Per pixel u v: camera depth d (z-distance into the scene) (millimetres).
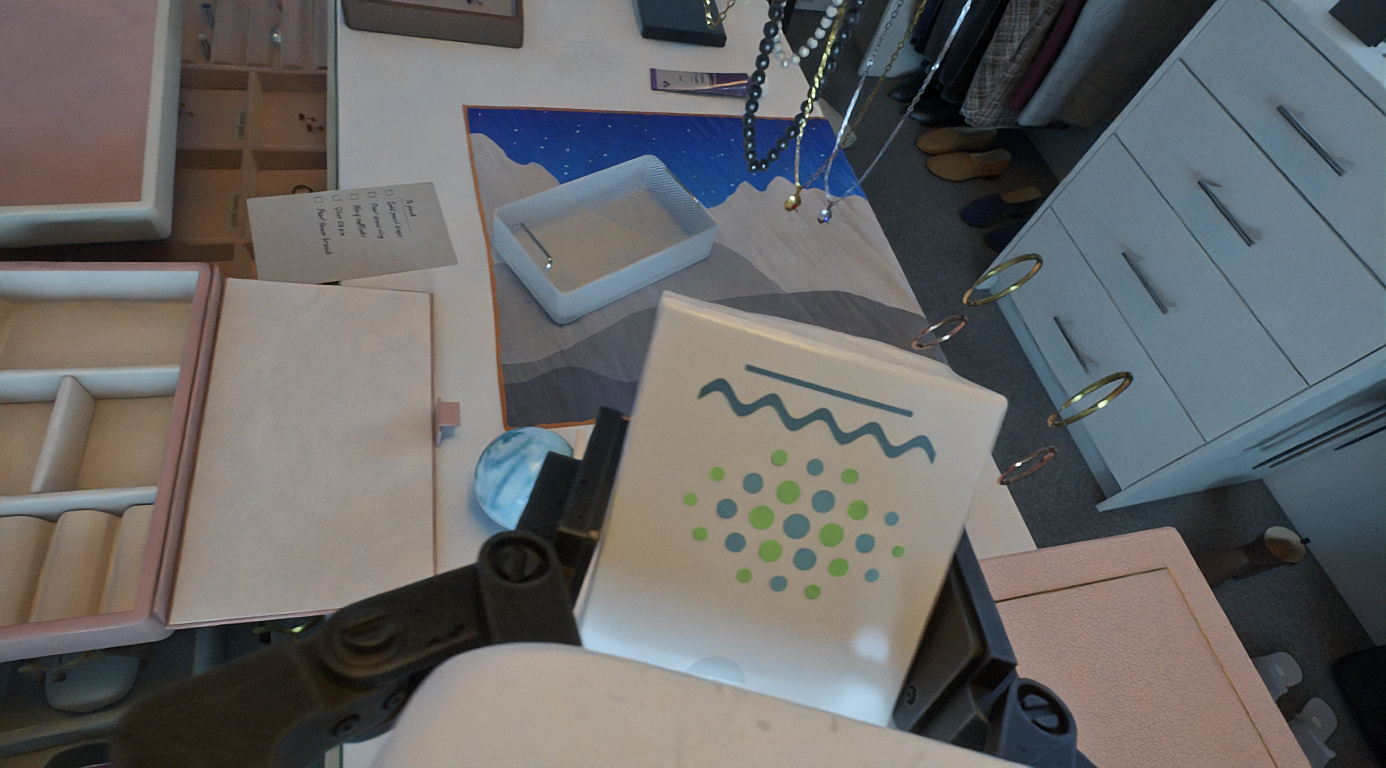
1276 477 1854
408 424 420
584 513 114
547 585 103
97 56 516
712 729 76
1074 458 1769
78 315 412
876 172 2200
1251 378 1338
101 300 416
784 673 135
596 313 506
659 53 693
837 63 2481
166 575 328
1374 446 1646
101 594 339
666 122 638
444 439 430
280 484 376
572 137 598
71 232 430
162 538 333
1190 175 1409
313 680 89
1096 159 1608
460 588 104
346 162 526
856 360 124
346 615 93
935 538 132
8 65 493
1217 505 1800
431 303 473
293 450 388
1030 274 363
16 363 390
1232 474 1718
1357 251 1161
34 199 443
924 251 2055
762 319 151
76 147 470
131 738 76
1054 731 116
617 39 689
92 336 408
